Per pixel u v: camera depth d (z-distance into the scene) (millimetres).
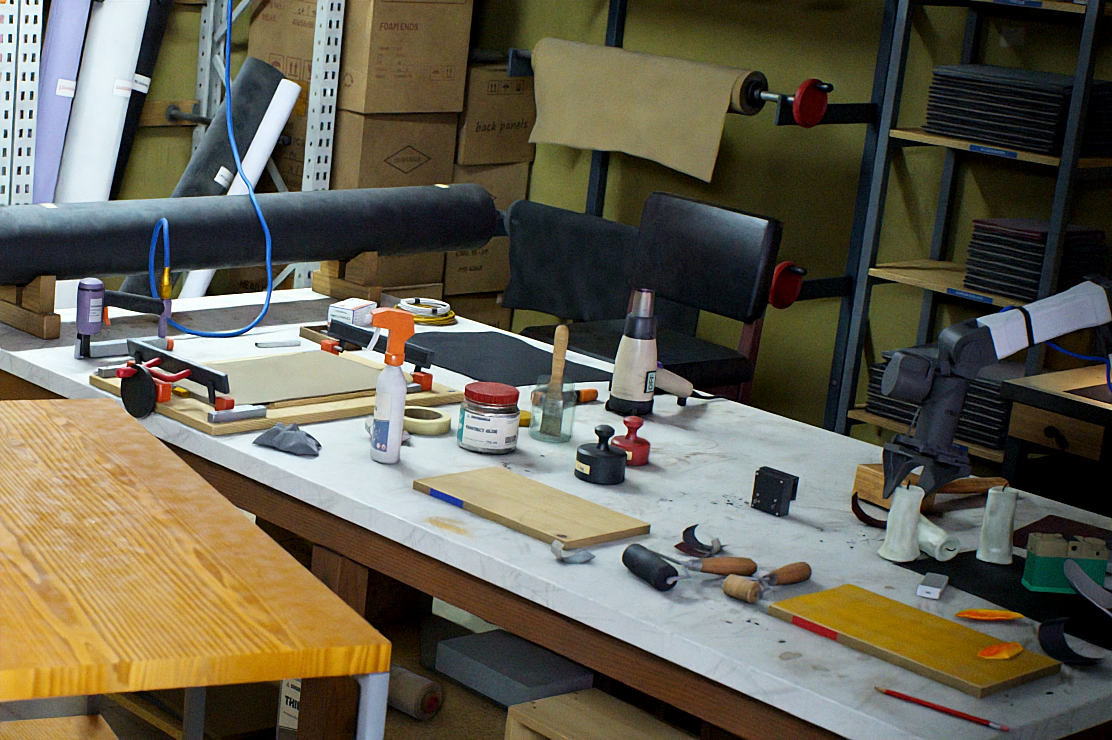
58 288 6127
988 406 5270
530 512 3302
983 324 3191
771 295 5543
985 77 5188
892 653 2815
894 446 3233
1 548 2543
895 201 5792
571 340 5008
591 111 5954
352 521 3359
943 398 3196
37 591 2409
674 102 5729
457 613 5333
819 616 2932
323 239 4662
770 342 6164
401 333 3523
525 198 6870
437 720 4146
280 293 4859
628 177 6523
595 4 6560
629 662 3011
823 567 3198
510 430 3661
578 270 6058
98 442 3023
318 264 6403
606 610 2954
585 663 3078
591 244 6011
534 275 6192
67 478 2842
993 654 2829
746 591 2997
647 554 3065
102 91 6052
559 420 3790
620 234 5942
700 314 6355
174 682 2251
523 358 4404
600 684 4422
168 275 4185
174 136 6723
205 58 6653
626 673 3017
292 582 2507
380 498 3363
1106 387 4947
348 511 3364
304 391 3864
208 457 3638
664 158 5775
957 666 2784
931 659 2801
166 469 2919
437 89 6433
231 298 4763
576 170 6686
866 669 2789
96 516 2692
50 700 4595
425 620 4688
